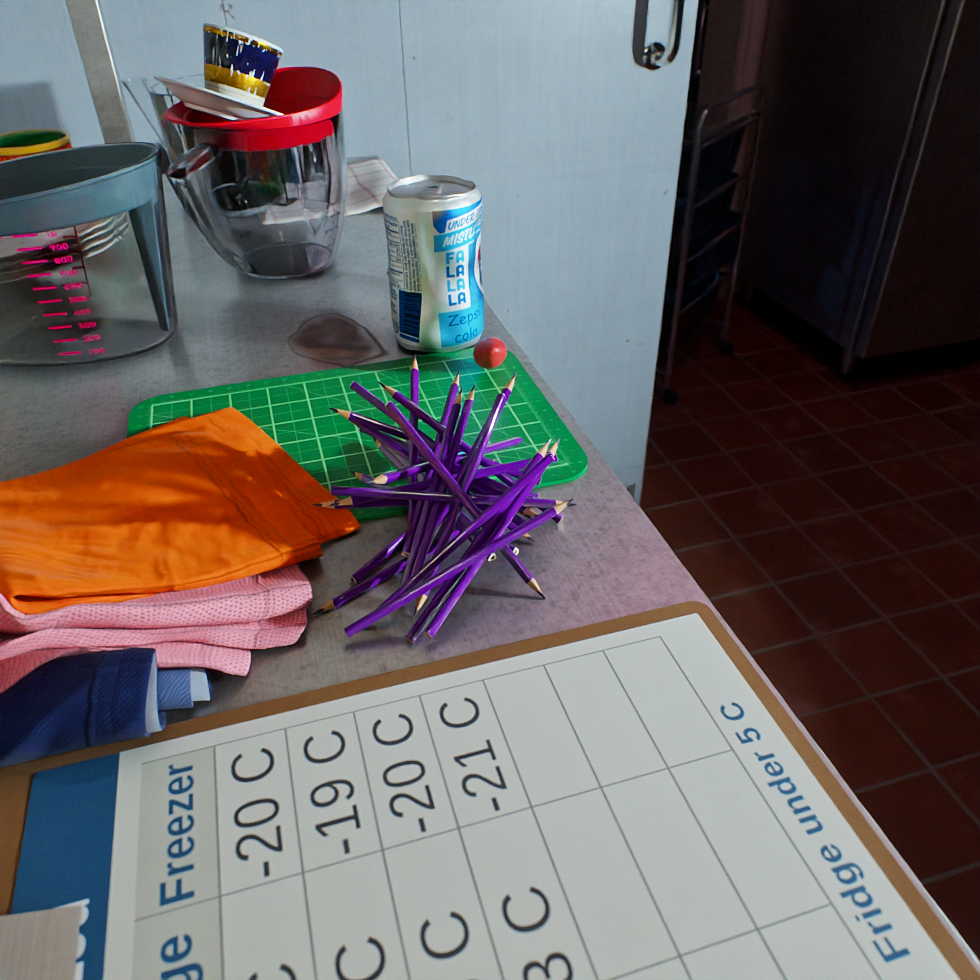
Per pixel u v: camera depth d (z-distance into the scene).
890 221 2.079
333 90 0.721
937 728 1.418
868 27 2.028
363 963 0.264
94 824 0.305
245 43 0.634
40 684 0.323
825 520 1.886
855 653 1.559
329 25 1.057
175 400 0.561
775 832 0.299
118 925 0.275
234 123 0.626
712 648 0.371
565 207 1.291
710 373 2.457
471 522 0.400
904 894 0.280
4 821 0.307
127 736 0.323
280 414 0.544
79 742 0.320
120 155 0.608
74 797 0.315
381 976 0.261
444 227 0.559
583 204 1.297
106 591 0.361
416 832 0.301
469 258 0.581
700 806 0.308
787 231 2.478
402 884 0.285
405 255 0.576
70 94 1.018
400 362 0.601
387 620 0.393
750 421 2.236
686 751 0.327
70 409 0.559
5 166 0.608
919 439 2.151
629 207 1.323
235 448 0.493
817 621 1.629
